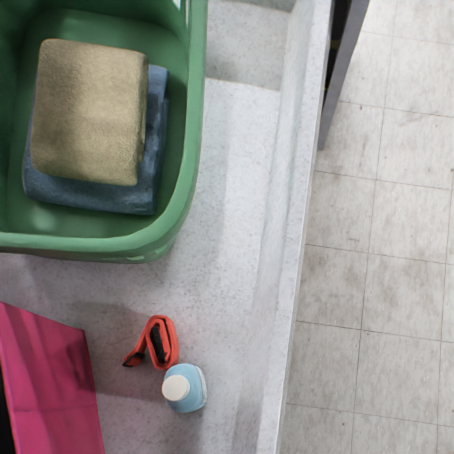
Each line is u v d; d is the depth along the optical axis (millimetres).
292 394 1621
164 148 850
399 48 1908
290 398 1618
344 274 1720
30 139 798
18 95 860
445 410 1661
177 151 870
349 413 1628
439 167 1833
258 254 852
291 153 824
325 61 912
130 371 794
